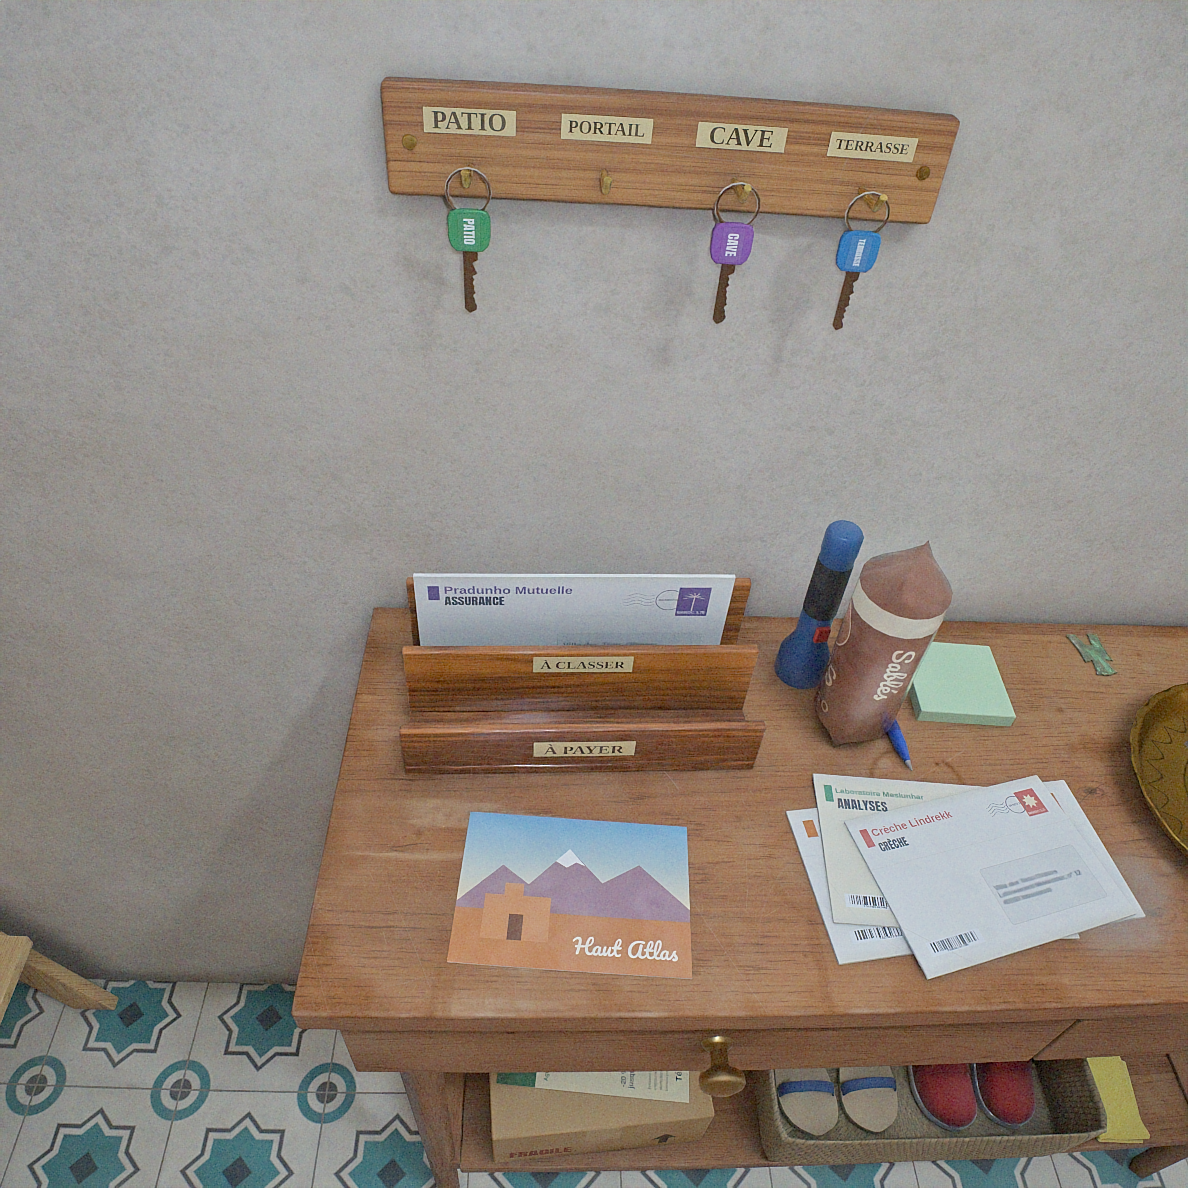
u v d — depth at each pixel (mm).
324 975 511
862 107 476
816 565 632
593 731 593
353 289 548
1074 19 451
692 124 473
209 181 499
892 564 560
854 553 609
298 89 467
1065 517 694
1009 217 526
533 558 709
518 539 695
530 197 499
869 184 498
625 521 685
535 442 632
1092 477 666
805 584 738
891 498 676
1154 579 745
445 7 443
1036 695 706
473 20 447
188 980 1265
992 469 659
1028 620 776
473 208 484
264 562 704
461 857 573
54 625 748
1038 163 503
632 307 562
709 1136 998
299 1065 1198
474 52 458
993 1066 1024
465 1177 1113
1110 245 539
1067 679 721
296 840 998
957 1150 944
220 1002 1251
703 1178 1128
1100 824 619
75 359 574
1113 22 451
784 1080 1032
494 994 510
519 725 591
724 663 626
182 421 611
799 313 568
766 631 741
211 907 1108
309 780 916
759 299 561
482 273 544
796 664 682
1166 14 448
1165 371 602
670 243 534
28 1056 1176
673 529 692
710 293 557
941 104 481
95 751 874
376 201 511
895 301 563
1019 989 529
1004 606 763
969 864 584
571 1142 935
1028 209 522
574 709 652
